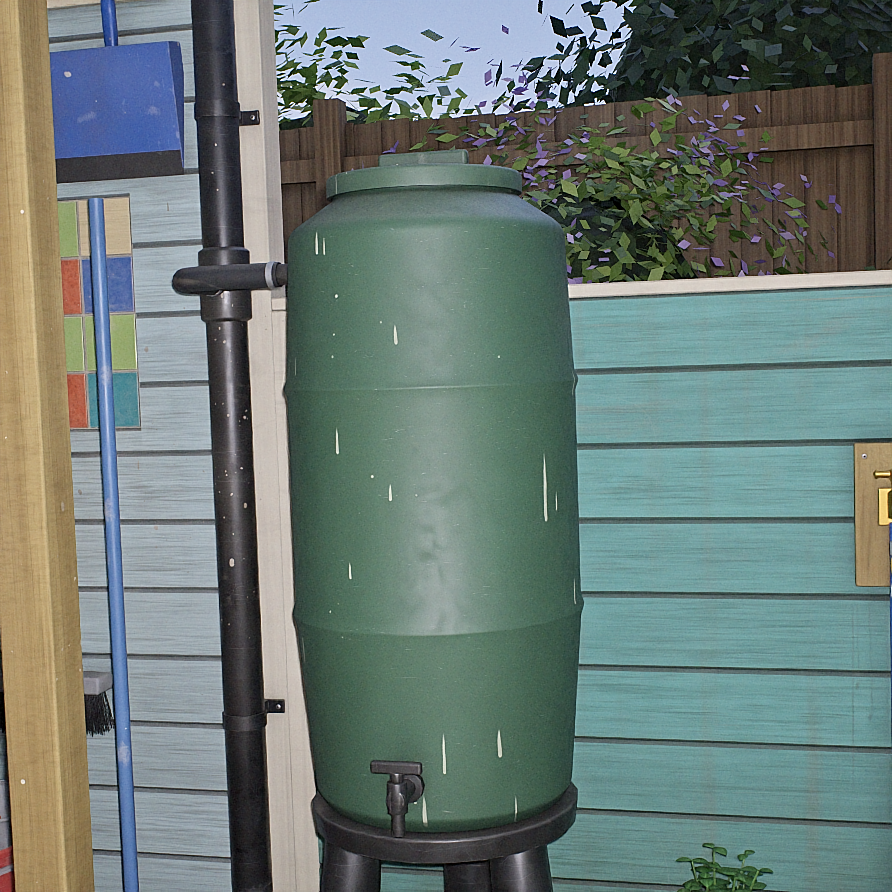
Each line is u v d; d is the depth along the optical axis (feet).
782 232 14.502
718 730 7.178
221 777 7.893
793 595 7.047
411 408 5.767
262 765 7.482
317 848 7.780
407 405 5.769
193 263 7.687
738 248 14.605
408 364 5.760
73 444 7.956
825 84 17.352
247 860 7.469
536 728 6.057
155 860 8.038
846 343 6.871
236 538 7.342
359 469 5.859
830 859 7.090
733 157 14.548
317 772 6.382
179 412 7.779
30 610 5.310
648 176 13.574
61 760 5.350
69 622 5.425
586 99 17.914
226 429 7.300
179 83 7.508
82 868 5.494
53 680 5.313
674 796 7.262
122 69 7.479
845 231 14.349
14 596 5.322
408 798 5.801
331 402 5.913
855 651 6.977
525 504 5.921
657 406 7.123
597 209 12.998
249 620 7.393
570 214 12.762
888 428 6.854
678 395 7.093
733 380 7.019
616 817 7.347
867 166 14.225
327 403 5.930
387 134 15.461
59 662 5.347
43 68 5.300
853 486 6.917
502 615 5.887
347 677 5.999
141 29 7.659
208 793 7.931
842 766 7.038
